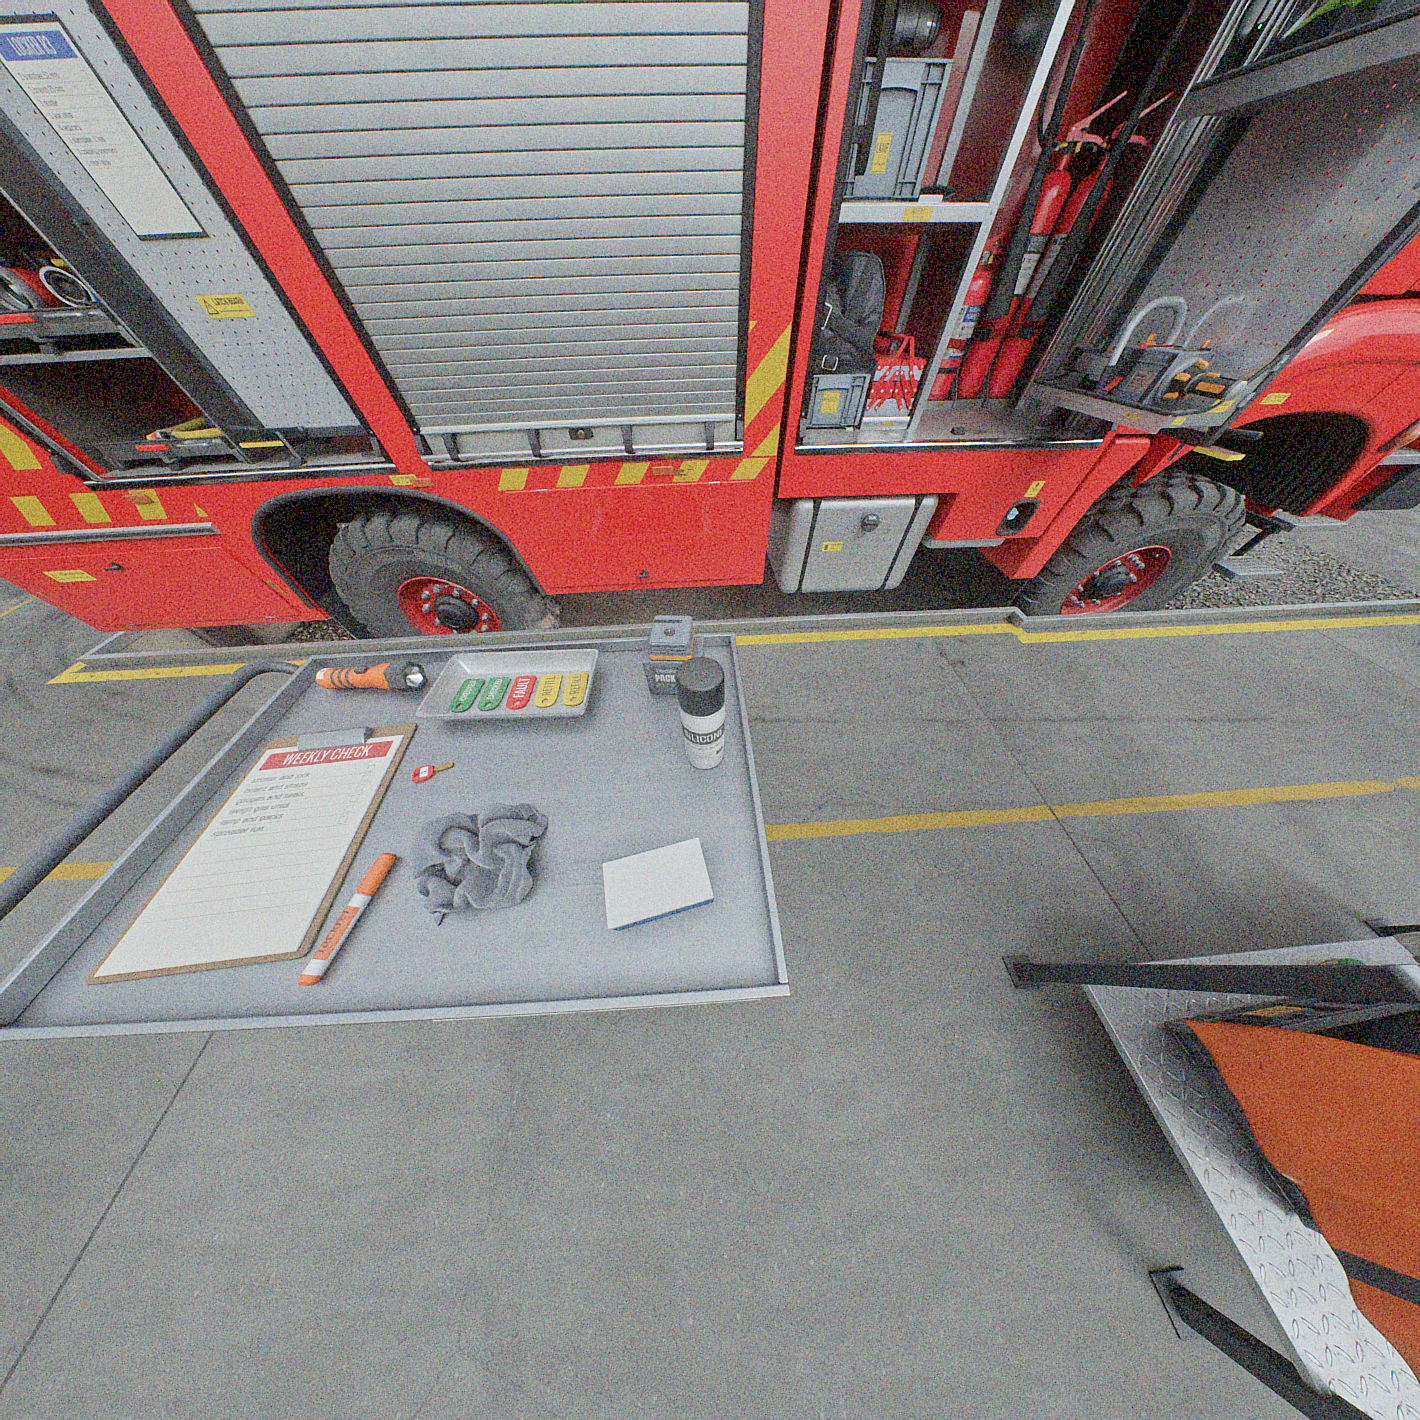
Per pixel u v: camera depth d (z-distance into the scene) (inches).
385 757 18.97
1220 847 47.21
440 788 18.03
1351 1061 15.65
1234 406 40.14
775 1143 31.46
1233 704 63.04
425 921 14.21
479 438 51.26
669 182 35.02
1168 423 40.67
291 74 29.22
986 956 40.13
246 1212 28.95
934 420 63.52
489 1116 32.64
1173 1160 30.24
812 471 57.35
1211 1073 27.05
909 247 57.13
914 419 58.54
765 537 66.09
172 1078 34.14
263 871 15.24
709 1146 31.39
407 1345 25.12
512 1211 29.10
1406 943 15.58
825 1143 31.41
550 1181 30.15
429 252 37.45
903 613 77.49
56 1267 27.05
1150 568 82.10
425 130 31.80
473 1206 29.27
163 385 59.25
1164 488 68.92
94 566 60.84
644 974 13.07
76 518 55.05
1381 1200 14.88
